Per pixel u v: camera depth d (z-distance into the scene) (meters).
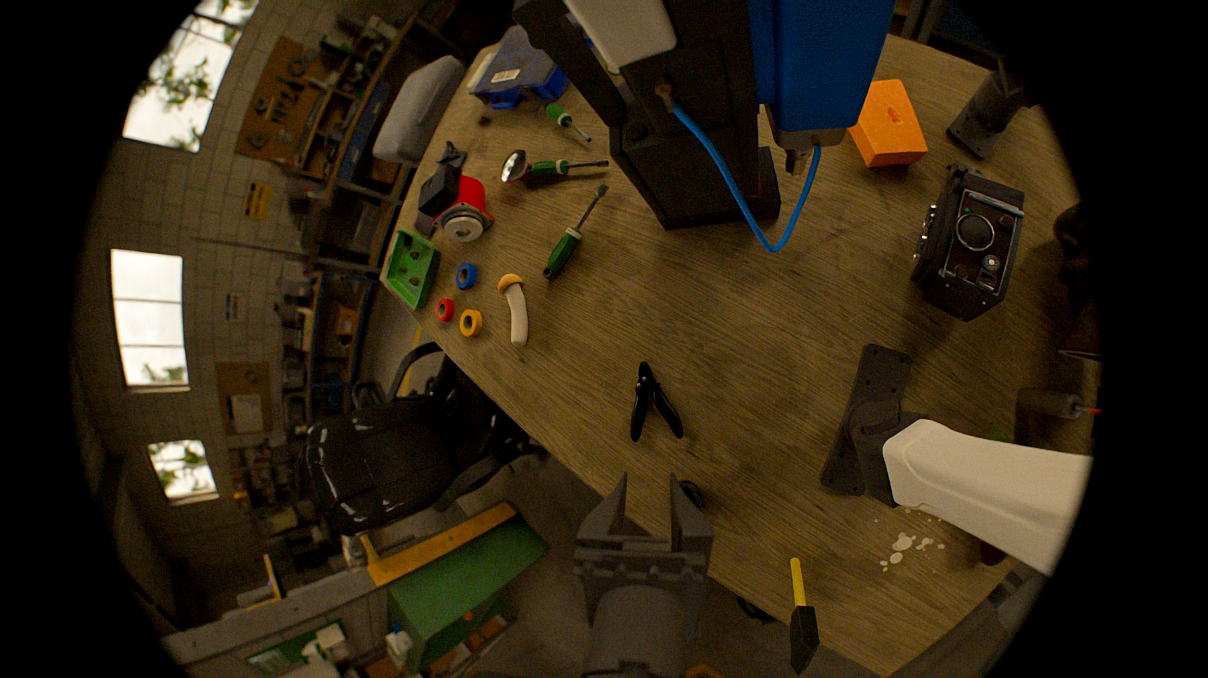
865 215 0.272
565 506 1.481
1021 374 0.149
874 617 0.225
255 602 0.520
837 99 0.128
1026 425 0.139
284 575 3.202
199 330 1.626
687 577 0.133
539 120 0.563
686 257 0.408
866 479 0.195
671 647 0.102
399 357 2.466
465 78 0.764
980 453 0.086
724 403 0.380
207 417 1.893
